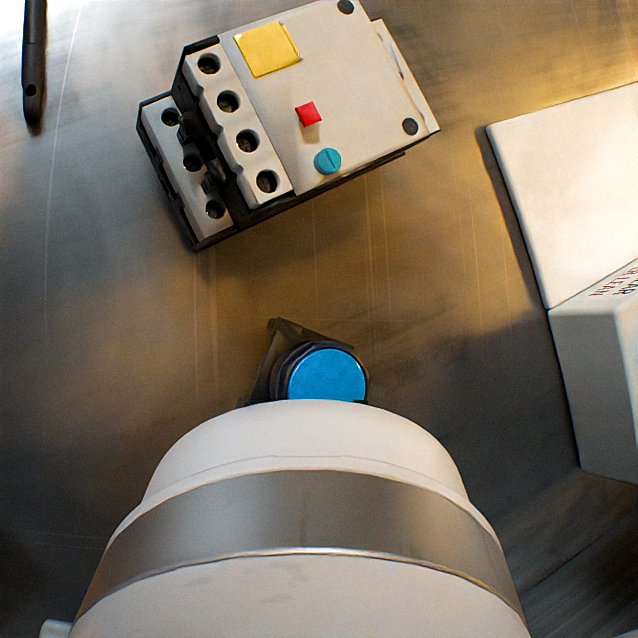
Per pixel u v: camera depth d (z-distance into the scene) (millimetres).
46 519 212
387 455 119
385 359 242
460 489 121
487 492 248
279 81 153
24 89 214
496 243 256
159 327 226
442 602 64
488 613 65
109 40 230
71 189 223
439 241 251
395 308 244
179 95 173
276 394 195
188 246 230
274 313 235
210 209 189
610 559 235
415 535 76
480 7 266
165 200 230
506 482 250
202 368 228
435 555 73
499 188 259
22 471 212
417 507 83
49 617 208
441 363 247
